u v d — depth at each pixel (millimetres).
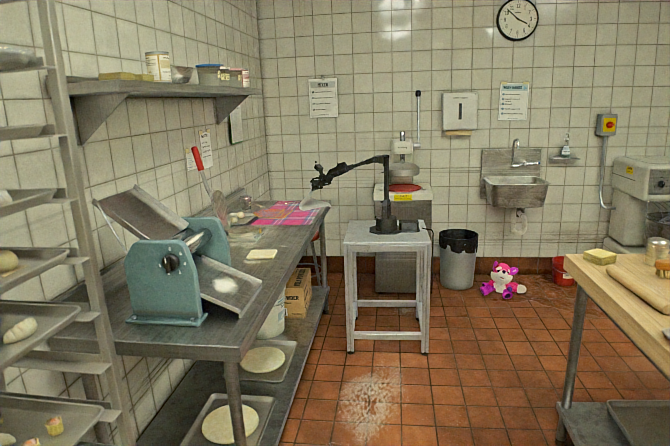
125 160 1750
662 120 3279
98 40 1569
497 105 3419
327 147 3682
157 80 1645
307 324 2640
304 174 3769
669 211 3147
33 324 888
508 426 2009
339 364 2572
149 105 1924
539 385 2286
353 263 2988
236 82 2466
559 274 3460
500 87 3375
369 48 3432
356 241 2498
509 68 3335
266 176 3739
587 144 3403
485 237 3708
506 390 2264
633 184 3062
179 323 1358
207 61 2534
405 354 2644
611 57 3214
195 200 2389
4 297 1174
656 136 3315
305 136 3682
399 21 3350
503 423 2030
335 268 3952
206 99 2526
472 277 3511
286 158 3752
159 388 1993
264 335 2483
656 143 3329
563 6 3168
